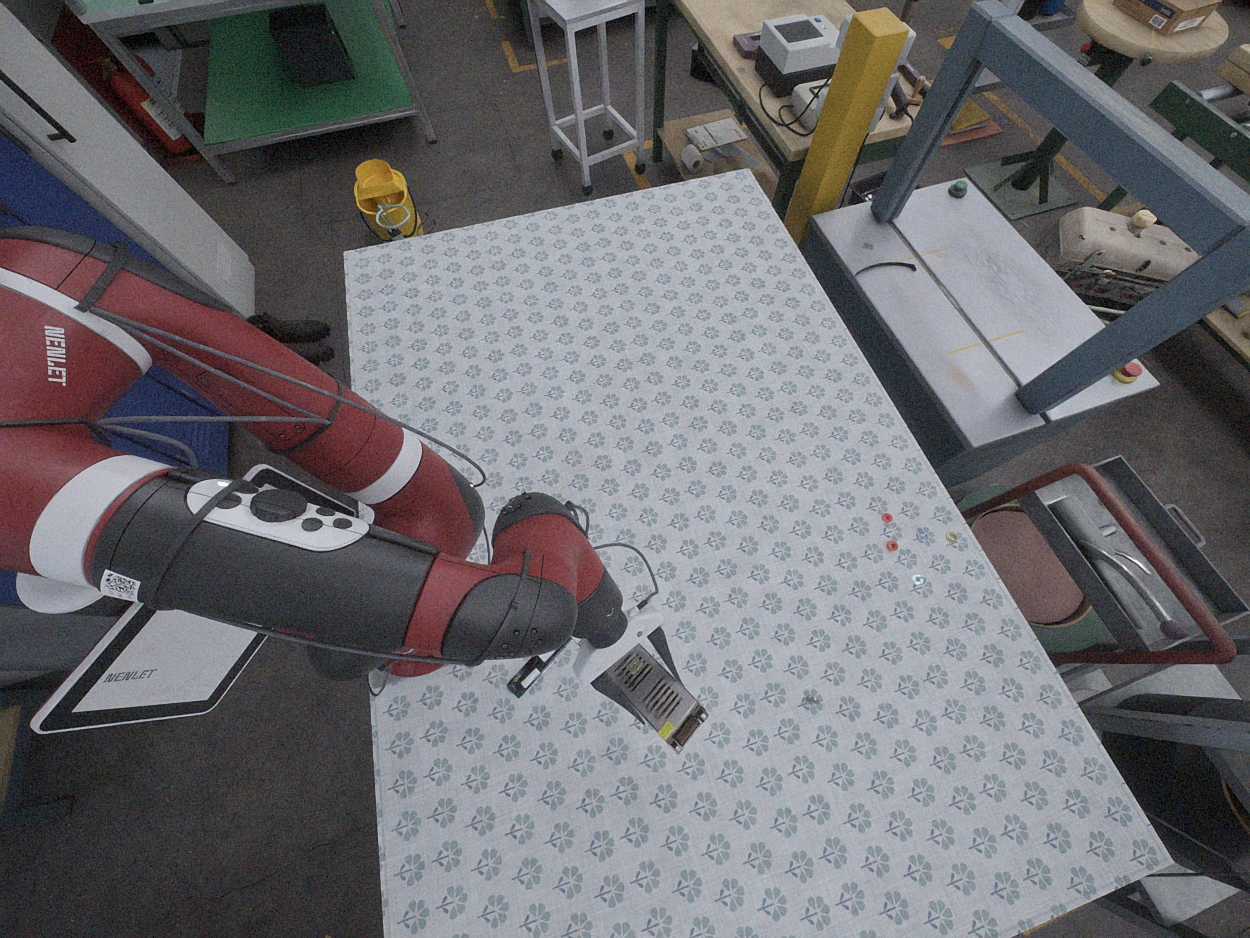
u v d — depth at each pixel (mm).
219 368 398
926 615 926
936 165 2840
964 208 1525
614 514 1012
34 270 303
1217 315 1978
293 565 301
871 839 779
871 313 1394
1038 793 805
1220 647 809
